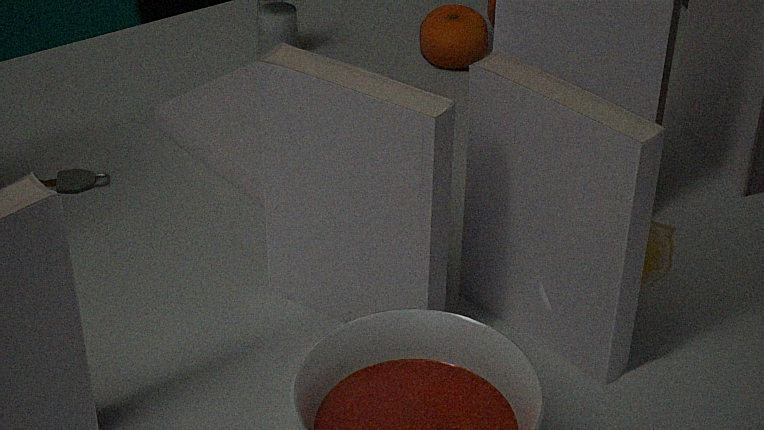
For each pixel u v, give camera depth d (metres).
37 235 0.716
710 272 0.966
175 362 0.884
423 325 0.838
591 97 0.799
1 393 0.749
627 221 0.794
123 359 0.885
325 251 0.890
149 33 1.242
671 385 0.871
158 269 0.962
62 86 1.164
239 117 1.078
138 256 0.974
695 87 1.089
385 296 0.880
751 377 0.878
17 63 1.195
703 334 0.912
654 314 0.928
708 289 0.951
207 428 0.836
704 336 0.910
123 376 0.872
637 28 0.927
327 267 0.897
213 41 1.231
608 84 0.962
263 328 0.912
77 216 1.012
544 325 0.890
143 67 1.192
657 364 0.887
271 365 0.882
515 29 0.973
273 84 0.835
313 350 0.805
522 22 0.967
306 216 0.883
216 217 1.013
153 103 1.143
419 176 0.808
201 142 1.056
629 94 0.958
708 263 0.975
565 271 0.852
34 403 0.771
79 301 0.932
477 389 0.825
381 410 0.809
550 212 0.839
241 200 1.031
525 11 0.961
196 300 0.935
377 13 1.279
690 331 0.914
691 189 1.050
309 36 1.241
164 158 1.076
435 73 1.189
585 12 0.939
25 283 0.725
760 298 0.943
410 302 0.870
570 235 0.835
